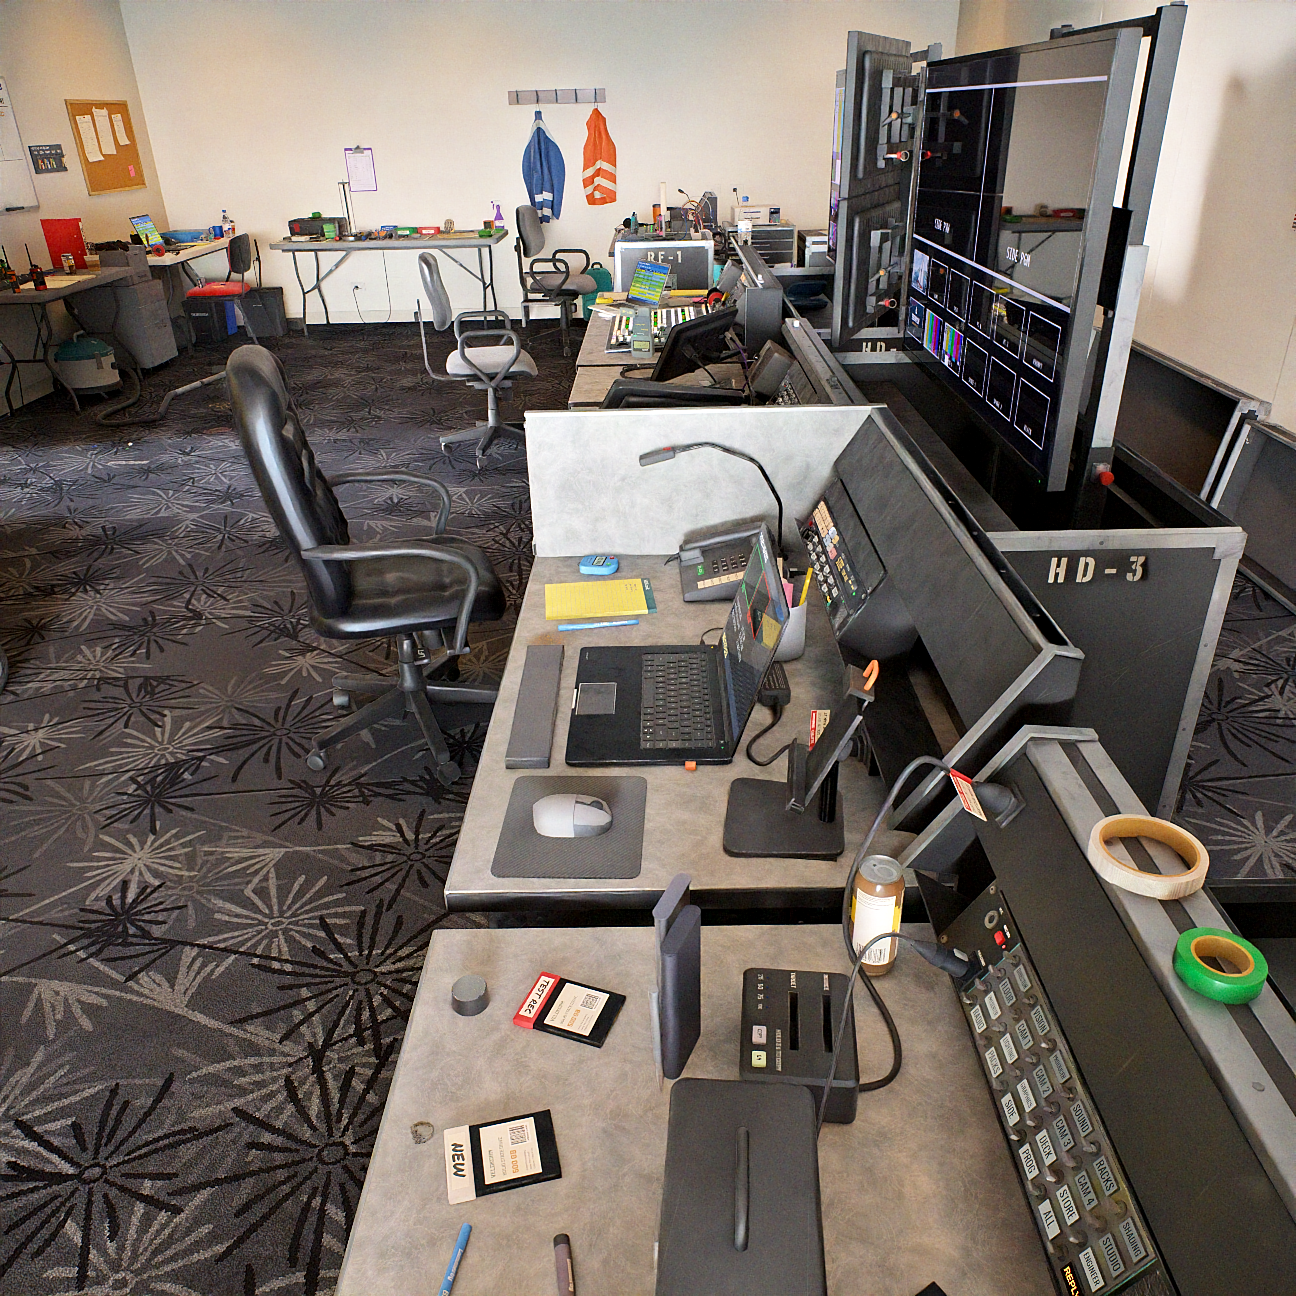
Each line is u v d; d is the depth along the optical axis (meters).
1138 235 1.931
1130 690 1.872
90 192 7.449
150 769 2.857
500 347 5.379
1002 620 1.240
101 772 2.849
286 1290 1.576
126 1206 1.705
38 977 2.168
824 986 1.030
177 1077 1.933
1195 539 1.732
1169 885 0.852
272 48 8.062
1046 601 1.789
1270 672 3.189
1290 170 3.804
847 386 2.384
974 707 1.202
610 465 2.104
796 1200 0.768
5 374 6.474
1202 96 4.408
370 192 8.543
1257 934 1.196
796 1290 0.710
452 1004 1.094
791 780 1.304
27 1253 1.637
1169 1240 0.685
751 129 8.307
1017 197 2.003
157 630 3.639
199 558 4.231
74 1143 1.812
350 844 2.541
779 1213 0.759
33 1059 1.978
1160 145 1.859
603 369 3.791
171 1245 1.644
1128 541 1.735
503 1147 0.937
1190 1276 0.661
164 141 8.374
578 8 7.925
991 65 2.143
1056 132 1.801
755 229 8.166
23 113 6.706
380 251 8.758
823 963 1.139
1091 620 1.806
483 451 5.191
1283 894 1.166
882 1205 0.887
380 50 8.064
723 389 2.260
